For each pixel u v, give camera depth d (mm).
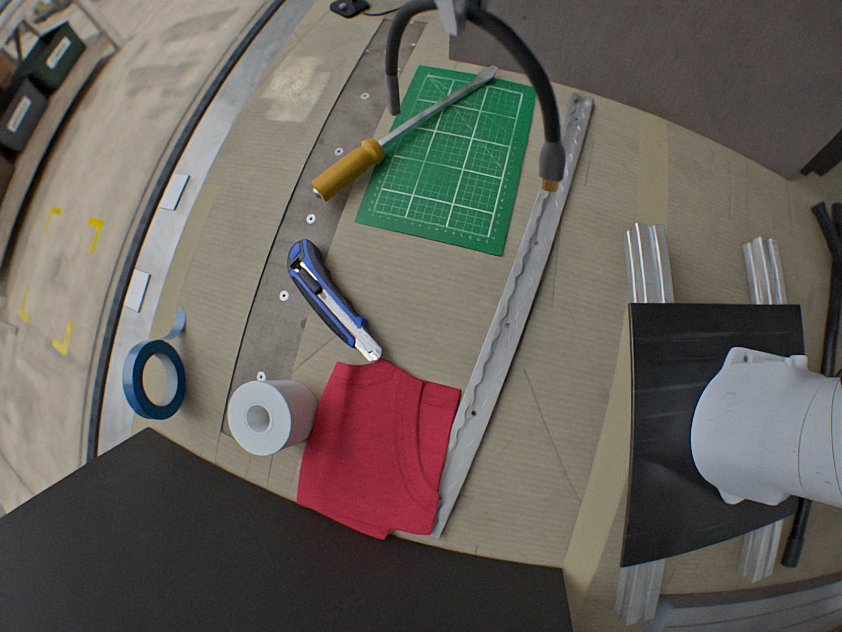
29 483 853
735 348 336
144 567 188
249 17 1326
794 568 313
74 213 1125
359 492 352
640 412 331
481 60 459
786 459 198
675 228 419
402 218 418
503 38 120
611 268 408
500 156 434
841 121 294
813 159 403
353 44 483
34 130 1030
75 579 132
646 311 351
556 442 370
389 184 427
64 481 210
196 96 1230
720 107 392
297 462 365
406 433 367
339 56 478
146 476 287
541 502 357
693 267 409
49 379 968
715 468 291
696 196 429
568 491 359
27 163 1027
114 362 385
